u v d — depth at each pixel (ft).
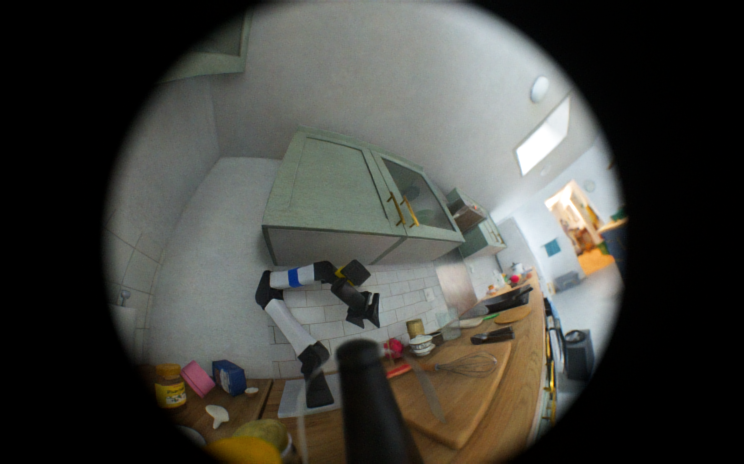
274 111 1.918
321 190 1.571
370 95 2.075
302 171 1.608
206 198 1.712
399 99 2.185
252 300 1.504
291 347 1.415
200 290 1.154
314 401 0.673
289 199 1.291
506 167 4.075
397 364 1.390
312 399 0.699
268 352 1.263
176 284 0.955
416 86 1.883
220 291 1.318
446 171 4.348
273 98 1.665
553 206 9.186
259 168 2.612
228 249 1.626
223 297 1.308
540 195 5.845
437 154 3.677
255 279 1.657
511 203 7.022
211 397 0.399
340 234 1.446
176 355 0.554
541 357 0.361
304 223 1.237
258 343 1.264
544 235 5.790
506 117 2.141
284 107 1.921
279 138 2.519
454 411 0.360
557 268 4.694
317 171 1.722
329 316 1.851
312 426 0.437
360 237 1.580
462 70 1.355
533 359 0.402
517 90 1.288
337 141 2.428
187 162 1.184
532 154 3.643
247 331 1.273
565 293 3.327
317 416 0.547
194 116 0.891
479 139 3.053
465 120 2.545
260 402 0.587
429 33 0.790
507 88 1.366
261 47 0.707
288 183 1.384
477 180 4.843
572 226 7.025
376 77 1.714
